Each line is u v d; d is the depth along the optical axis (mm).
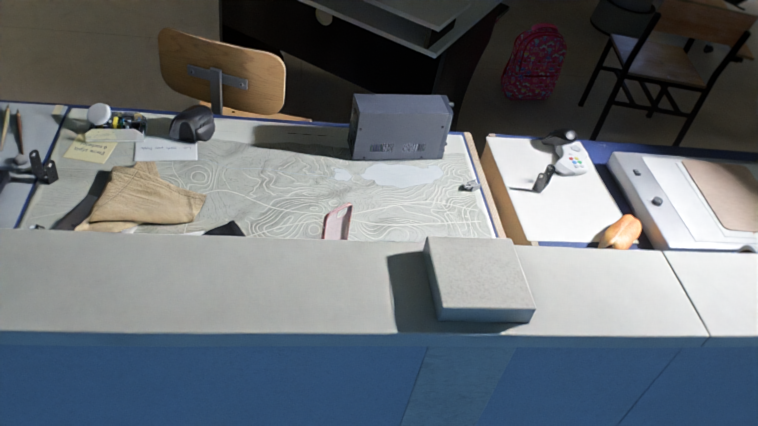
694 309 1036
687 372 1123
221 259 947
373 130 1553
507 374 1060
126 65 3110
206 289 901
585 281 1038
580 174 1708
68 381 939
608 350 1040
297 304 907
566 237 1525
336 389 1036
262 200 1448
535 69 3338
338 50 2523
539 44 3257
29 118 1528
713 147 3440
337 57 2545
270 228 1386
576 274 1047
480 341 933
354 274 967
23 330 805
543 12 4434
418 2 2166
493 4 2530
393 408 1101
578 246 1508
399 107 1551
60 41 3177
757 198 1676
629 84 3830
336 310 910
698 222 1561
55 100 2815
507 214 1644
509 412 1156
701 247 1494
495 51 3873
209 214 1388
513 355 1020
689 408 1228
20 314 821
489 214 1543
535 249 1077
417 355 991
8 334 805
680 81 2964
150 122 1594
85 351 891
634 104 3075
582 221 1580
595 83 3769
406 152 1628
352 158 1609
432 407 1105
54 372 919
